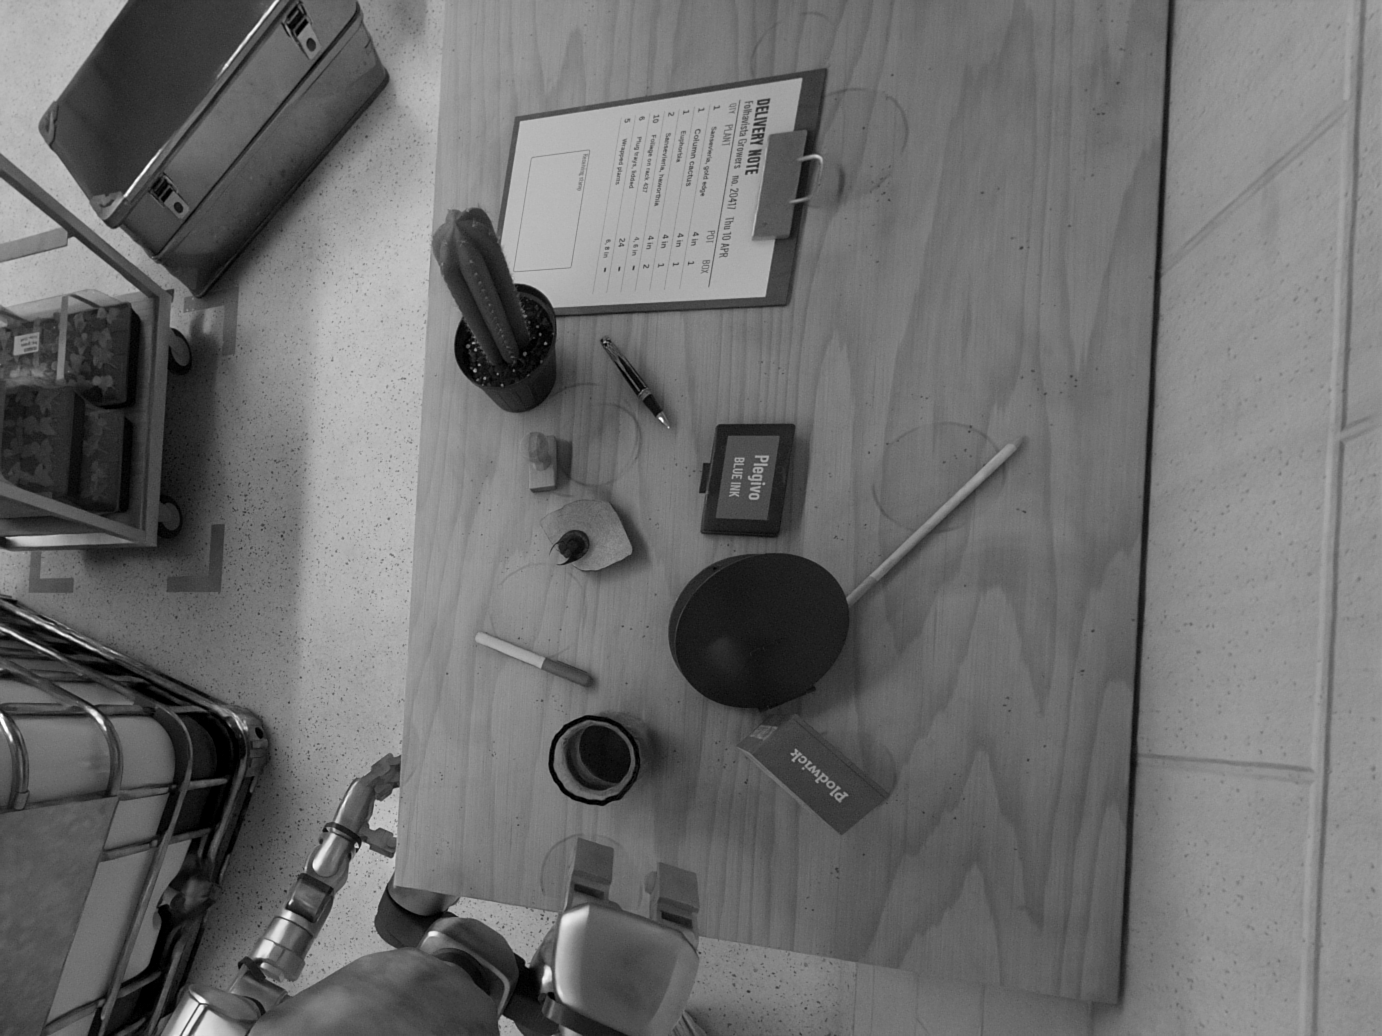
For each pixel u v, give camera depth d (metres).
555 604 0.699
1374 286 0.370
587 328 0.695
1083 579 0.546
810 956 1.354
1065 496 0.552
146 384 1.756
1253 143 0.456
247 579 1.865
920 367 0.590
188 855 1.793
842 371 0.612
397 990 0.636
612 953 0.395
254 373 1.876
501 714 0.717
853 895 0.597
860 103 0.612
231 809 1.735
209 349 1.934
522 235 0.718
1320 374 0.399
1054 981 0.546
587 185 0.695
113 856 1.404
